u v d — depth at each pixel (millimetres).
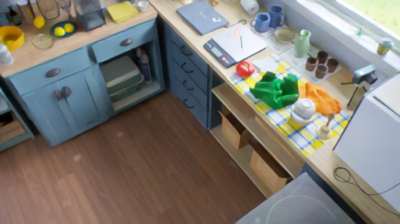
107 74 2636
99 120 2621
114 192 2405
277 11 2151
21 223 2264
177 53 2405
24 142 2661
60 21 2171
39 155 2589
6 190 2410
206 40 2093
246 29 2098
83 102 2410
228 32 2079
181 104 2908
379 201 1447
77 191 2408
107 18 2192
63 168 2521
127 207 2336
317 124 1697
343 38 1861
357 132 1411
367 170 1465
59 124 2414
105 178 2472
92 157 2580
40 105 2206
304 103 1610
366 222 1483
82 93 2349
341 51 1932
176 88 2770
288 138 1644
